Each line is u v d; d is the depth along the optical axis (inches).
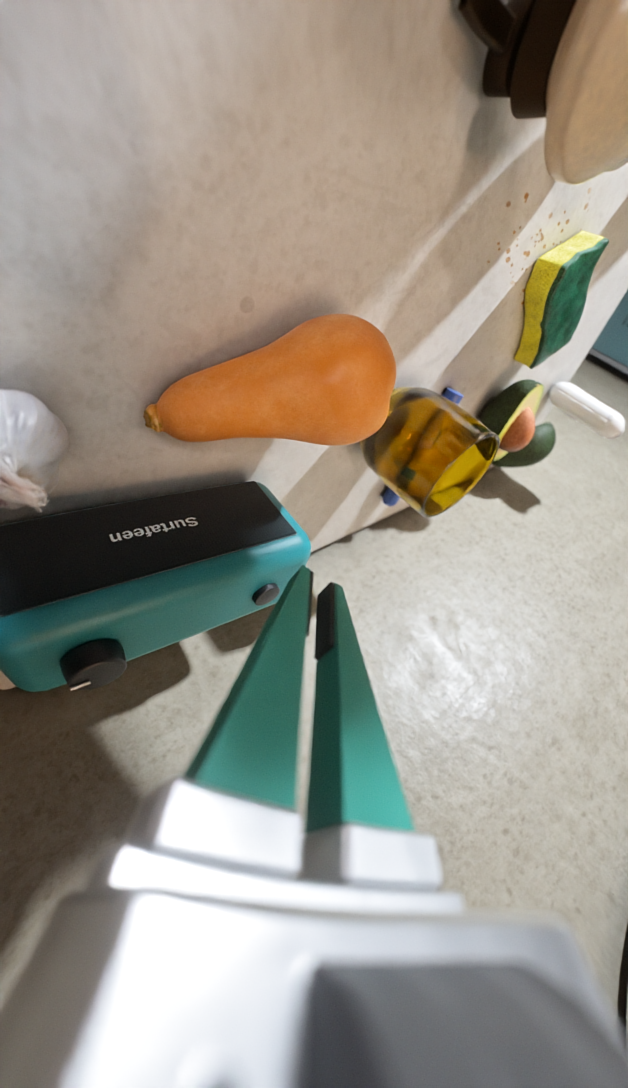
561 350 14.83
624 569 17.56
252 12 3.24
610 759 10.75
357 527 15.74
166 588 5.89
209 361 6.25
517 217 7.48
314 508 12.38
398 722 11.09
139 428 6.39
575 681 12.77
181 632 6.97
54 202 3.37
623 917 7.85
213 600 6.78
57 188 3.31
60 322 4.34
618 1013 6.92
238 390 5.61
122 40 2.94
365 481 13.10
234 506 7.70
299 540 7.75
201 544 6.61
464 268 7.93
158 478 7.52
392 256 6.64
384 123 4.57
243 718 2.63
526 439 13.51
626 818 9.44
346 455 11.14
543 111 4.50
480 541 17.26
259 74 3.53
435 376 10.74
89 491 6.68
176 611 6.27
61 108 2.98
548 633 14.16
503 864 8.44
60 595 4.93
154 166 3.64
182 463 7.63
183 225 4.34
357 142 4.60
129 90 3.12
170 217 4.17
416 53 4.18
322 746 3.20
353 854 2.13
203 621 7.18
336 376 5.52
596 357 49.97
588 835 9.06
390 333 8.30
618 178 8.37
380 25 3.82
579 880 8.26
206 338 5.88
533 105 4.49
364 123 4.45
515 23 4.34
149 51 3.05
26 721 9.19
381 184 5.32
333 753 3.00
